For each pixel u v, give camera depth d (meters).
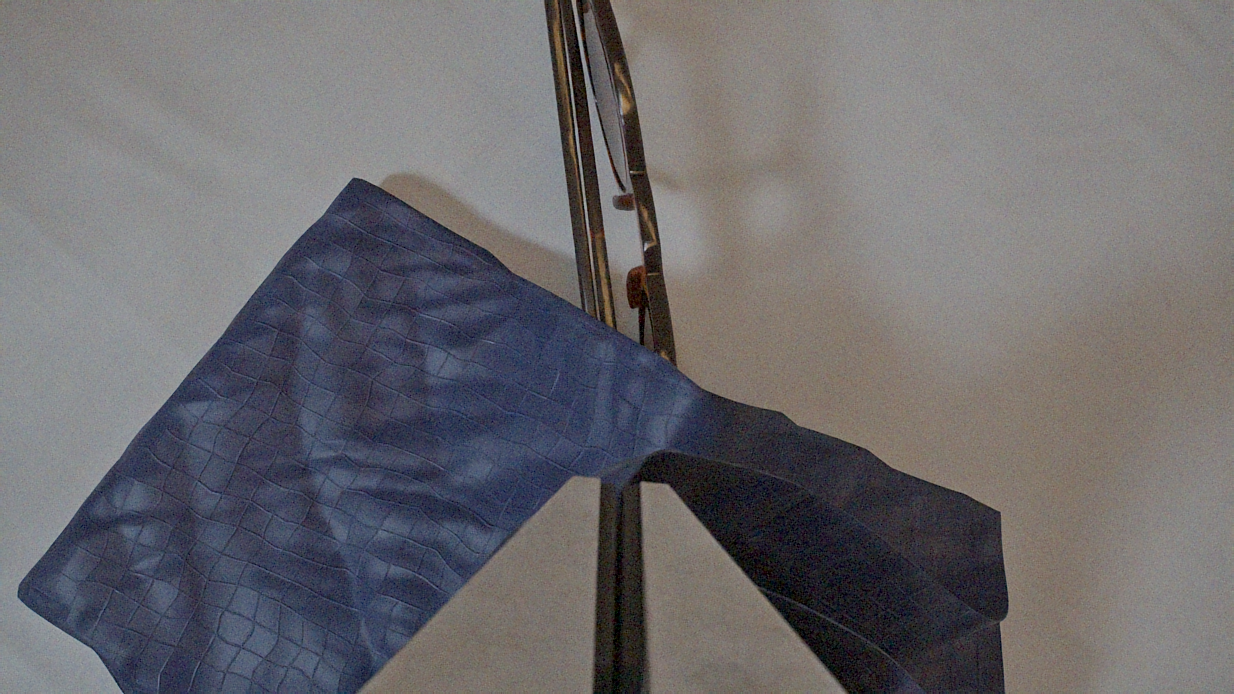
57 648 0.250
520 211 0.270
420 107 0.271
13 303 0.259
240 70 0.269
